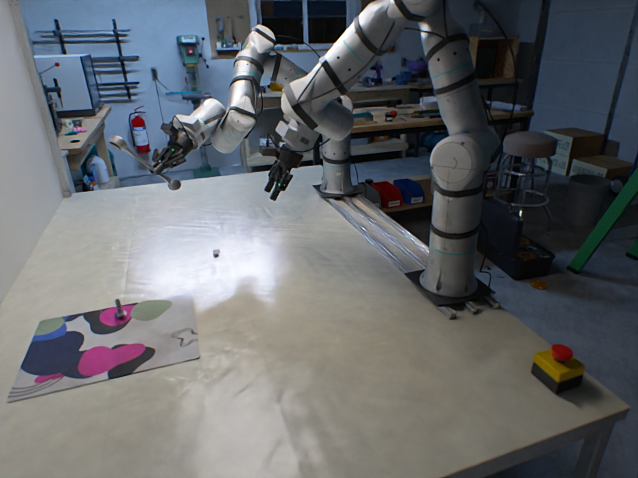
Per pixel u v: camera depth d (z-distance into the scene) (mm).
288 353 1013
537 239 3321
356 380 930
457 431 806
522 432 801
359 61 1065
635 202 2477
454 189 1051
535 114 5823
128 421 842
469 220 1091
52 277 1360
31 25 4229
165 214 1827
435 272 1179
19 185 1516
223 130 1532
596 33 4831
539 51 5597
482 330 1077
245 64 1582
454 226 1099
